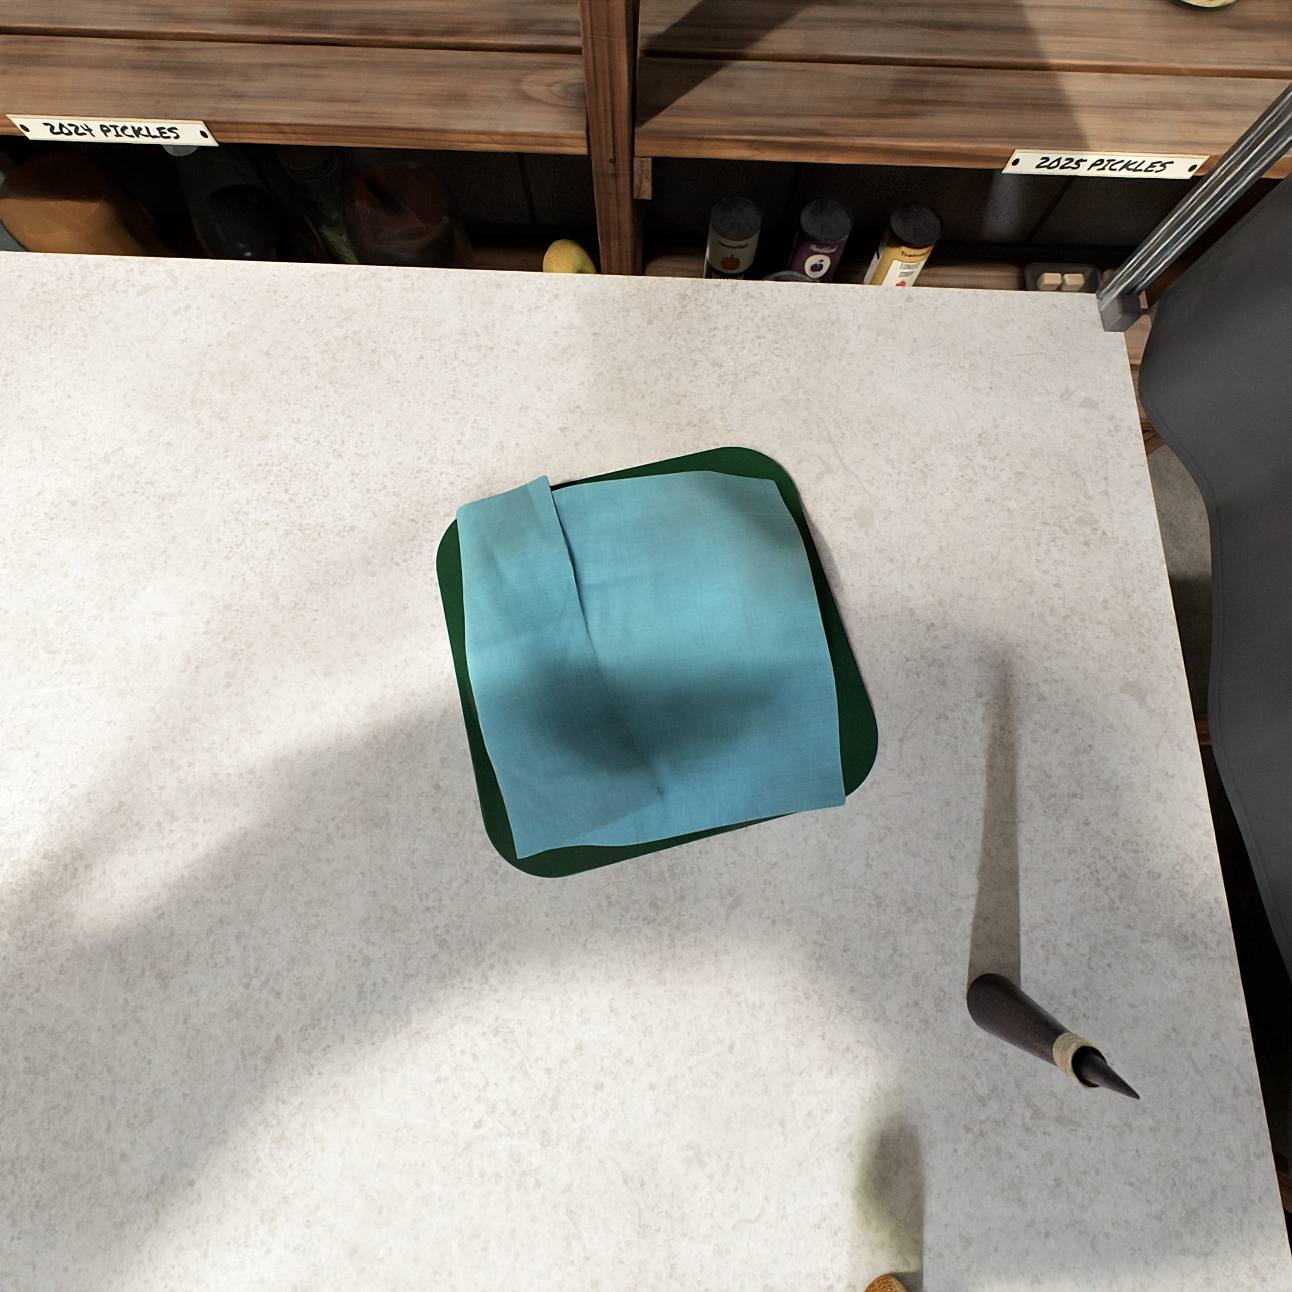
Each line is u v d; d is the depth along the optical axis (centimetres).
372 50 49.6
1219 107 49.2
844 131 48.1
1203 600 119.5
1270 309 33.7
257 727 36.3
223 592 38.3
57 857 34.4
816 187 81.4
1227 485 38.9
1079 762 36.3
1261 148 32.6
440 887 34.2
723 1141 31.4
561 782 32.6
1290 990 102.7
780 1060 32.3
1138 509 40.4
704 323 43.6
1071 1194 31.0
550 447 41.0
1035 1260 30.3
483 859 34.6
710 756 33.1
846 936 33.8
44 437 40.8
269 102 48.1
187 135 48.8
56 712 36.3
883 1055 32.4
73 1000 32.6
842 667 37.1
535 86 48.9
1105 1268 30.3
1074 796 35.8
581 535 36.6
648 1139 31.4
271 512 39.6
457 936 33.6
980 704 37.1
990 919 34.1
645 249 89.4
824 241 76.3
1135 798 35.8
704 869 34.6
